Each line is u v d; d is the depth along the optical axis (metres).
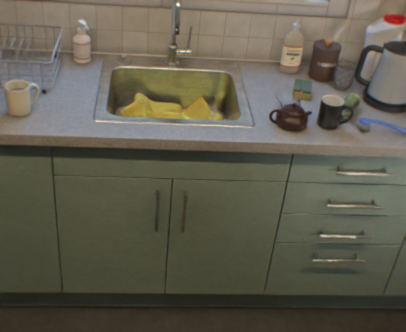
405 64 2.025
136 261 2.209
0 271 2.198
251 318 2.447
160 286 2.297
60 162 1.924
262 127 1.955
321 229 2.164
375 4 2.267
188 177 1.991
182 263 2.230
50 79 2.113
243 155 1.951
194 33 2.294
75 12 2.216
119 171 1.960
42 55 2.267
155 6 2.232
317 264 2.276
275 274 2.295
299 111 1.931
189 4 2.236
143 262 2.214
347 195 2.080
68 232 2.104
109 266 2.216
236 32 2.302
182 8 2.243
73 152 1.904
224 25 2.282
